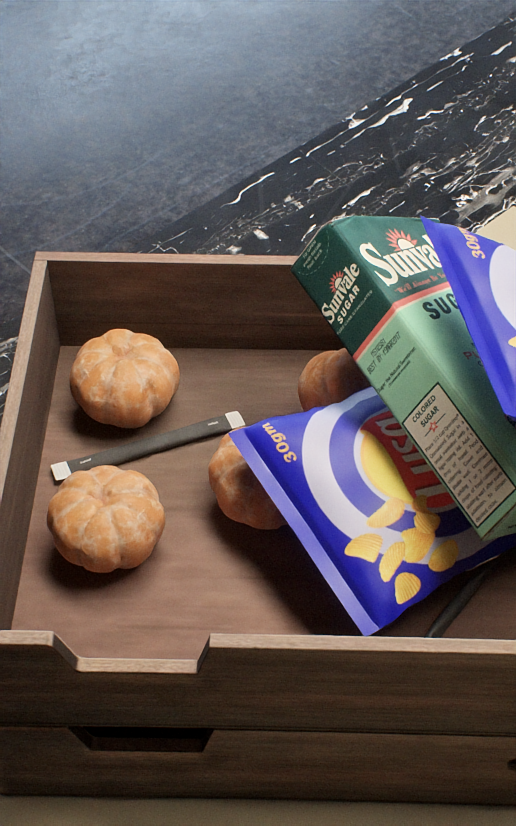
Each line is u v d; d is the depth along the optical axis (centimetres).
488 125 109.3
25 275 228.4
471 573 70.8
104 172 246.8
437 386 63.7
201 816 69.7
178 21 279.4
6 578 67.1
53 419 78.0
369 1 284.1
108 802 70.3
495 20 279.1
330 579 65.5
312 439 68.3
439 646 60.0
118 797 70.4
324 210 102.4
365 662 60.5
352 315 67.1
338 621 68.8
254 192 103.8
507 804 69.8
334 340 81.1
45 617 69.0
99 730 72.6
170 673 61.6
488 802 69.7
